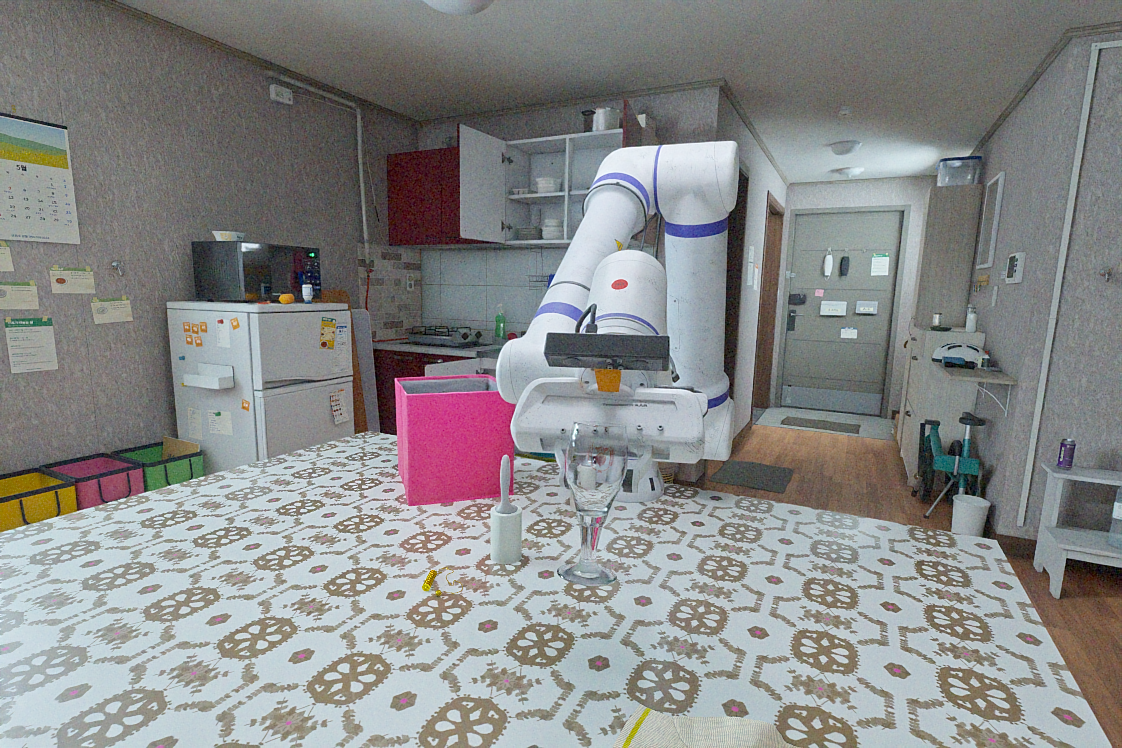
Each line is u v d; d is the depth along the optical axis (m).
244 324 2.416
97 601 0.967
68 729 0.691
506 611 0.964
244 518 1.320
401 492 1.509
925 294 4.342
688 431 0.572
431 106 3.718
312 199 3.369
